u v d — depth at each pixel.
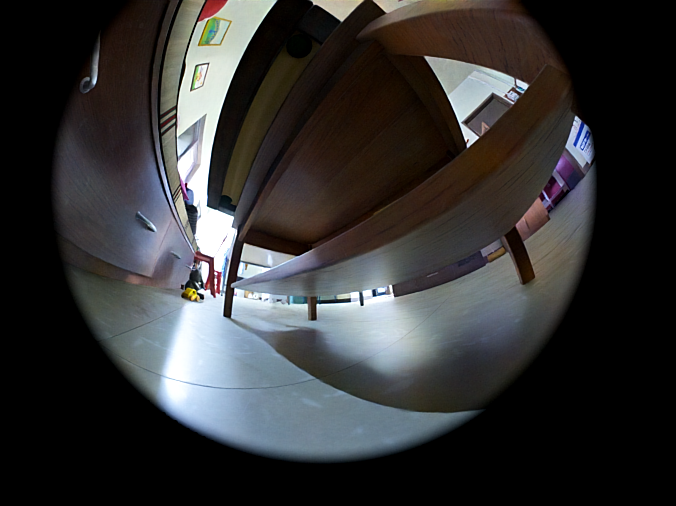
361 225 0.065
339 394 0.051
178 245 0.561
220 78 1.415
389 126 0.297
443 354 0.068
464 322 0.118
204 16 0.144
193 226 0.792
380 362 0.102
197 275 0.628
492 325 0.060
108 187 0.091
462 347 0.061
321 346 0.192
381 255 0.062
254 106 0.297
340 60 0.198
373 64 0.201
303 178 0.409
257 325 0.332
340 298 2.695
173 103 0.221
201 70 0.923
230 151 0.352
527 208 0.063
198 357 0.065
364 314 0.590
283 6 0.127
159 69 0.114
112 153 0.088
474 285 0.347
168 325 0.102
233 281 0.450
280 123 0.286
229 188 0.502
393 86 0.229
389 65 0.199
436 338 0.115
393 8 1.091
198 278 0.654
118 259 0.112
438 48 0.059
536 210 0.491
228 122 0.288
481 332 0.064
